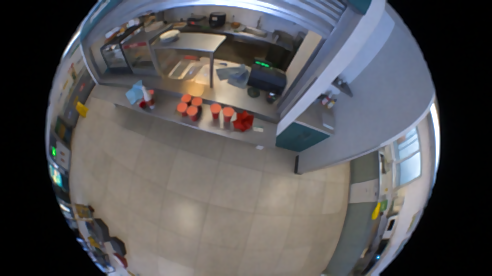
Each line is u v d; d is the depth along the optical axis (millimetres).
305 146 1748
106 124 1584
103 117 1605
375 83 655
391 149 1326
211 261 1173
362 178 1708
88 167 1091
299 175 1962
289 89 1005
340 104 1234
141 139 1700
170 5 361
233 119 1176
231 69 1352
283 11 401
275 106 1253
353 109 1000
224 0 376
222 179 1746
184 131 1907
